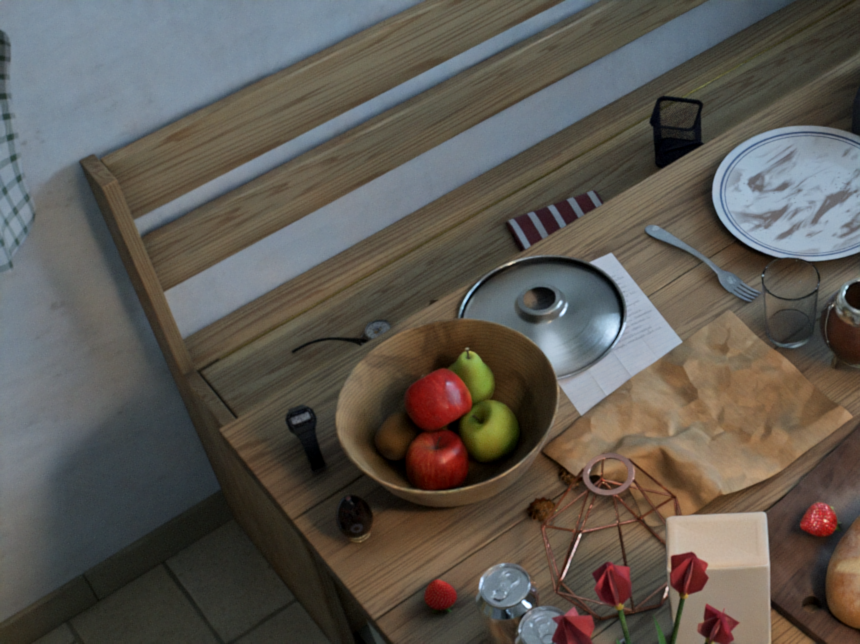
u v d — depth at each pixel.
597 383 2.028
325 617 2.516
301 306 2.505
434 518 1.891
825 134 2.313
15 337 2.260
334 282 2.539
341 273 2.552
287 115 2.302
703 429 1.977
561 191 2.677
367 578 1.836
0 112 2.029
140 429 2.526
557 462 1.946
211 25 2.185
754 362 2.044
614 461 1.894
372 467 1.865
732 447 1.950
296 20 2.277
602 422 1.971
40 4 1.996
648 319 2.100
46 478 2.451
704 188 2.266
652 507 1.727
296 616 2.657
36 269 2.219
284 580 2.671
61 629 2.641
